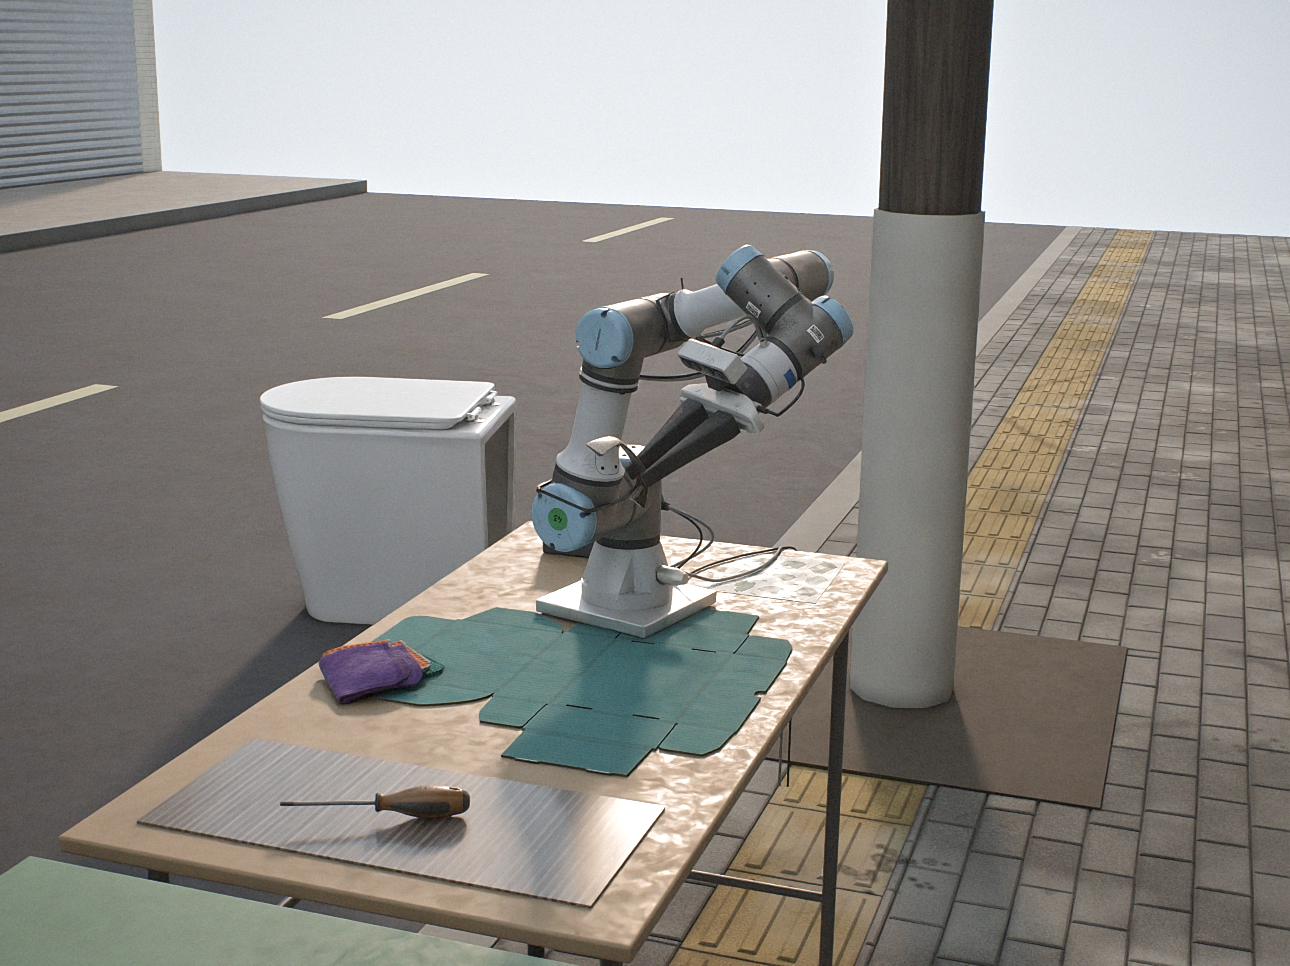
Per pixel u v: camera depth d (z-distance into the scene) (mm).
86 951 1426
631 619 2206
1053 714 3861
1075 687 4027
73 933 1454
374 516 4258
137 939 1446
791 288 1921
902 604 3820
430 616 2258
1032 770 3560
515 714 1935
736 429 1845
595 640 2178
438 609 2295
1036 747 3678
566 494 2103
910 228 3610
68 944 1436
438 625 2224
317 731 1886
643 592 2246
